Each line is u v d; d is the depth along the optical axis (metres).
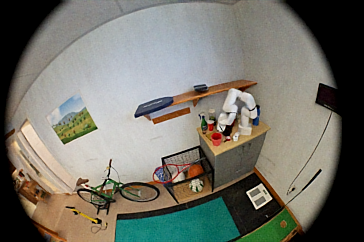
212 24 0.736
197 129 1.259
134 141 1.256
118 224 1.134
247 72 1.000
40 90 0.648
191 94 0.955
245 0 0.429
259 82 0.885
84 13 0.320
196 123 1.283
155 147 1.354
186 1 0.572
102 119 1.044
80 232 0.921
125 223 1.150
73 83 0.775
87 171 1.384
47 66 0.565
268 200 0.882
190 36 0.792
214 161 1.004
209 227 0.931
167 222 1.114
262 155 1.140
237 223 0.852
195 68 0.963
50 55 0.466
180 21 0.702
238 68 1.011
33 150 1.052
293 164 0.632
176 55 0.874
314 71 0.266
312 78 0.304
